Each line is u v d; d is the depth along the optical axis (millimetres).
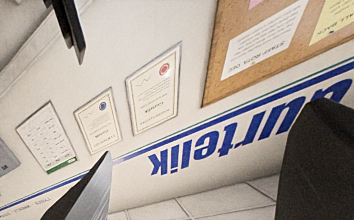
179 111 1020
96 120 1124
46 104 1087
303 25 689
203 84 898
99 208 94
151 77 897
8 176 1731
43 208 2138
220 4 673
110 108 1051
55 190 1808
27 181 1753
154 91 946
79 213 79
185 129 1100
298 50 746
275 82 851
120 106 1044
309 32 701
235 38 743
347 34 692
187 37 769
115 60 870
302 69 800
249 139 1094
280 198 51
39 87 1022
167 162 1323
